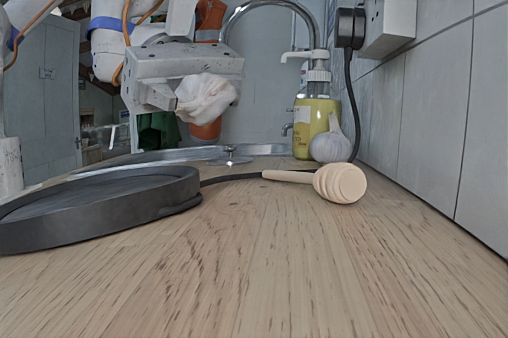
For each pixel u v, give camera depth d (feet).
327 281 0.451
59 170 6.654
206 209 0.767
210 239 0.582
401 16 0.766
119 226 0.621
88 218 0.572
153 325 0.350
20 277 0.460
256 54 4.234
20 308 0.374
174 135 4.407
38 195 0.833
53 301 0.390
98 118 26.062
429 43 0.726
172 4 0.848
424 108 0.832
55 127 6.057
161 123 4.164
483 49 0.499
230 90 0.943
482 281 0.482
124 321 0.355
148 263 0.492
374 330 0.359
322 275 0.466
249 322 0.362
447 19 0.601
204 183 0.940
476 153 0.605
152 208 0.665
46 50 4.678
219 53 1.013
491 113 0.527
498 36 0.441
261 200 0.843
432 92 0.765
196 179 0.801
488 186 0.579
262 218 0.697
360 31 0.992
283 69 4.405
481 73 0.528
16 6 0.733
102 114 26.603
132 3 0.894
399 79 1.004
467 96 0.599
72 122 6.746
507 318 0.395
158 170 0.986
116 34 0.919
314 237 0.600
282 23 3.993
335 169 0.762
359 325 0.366
